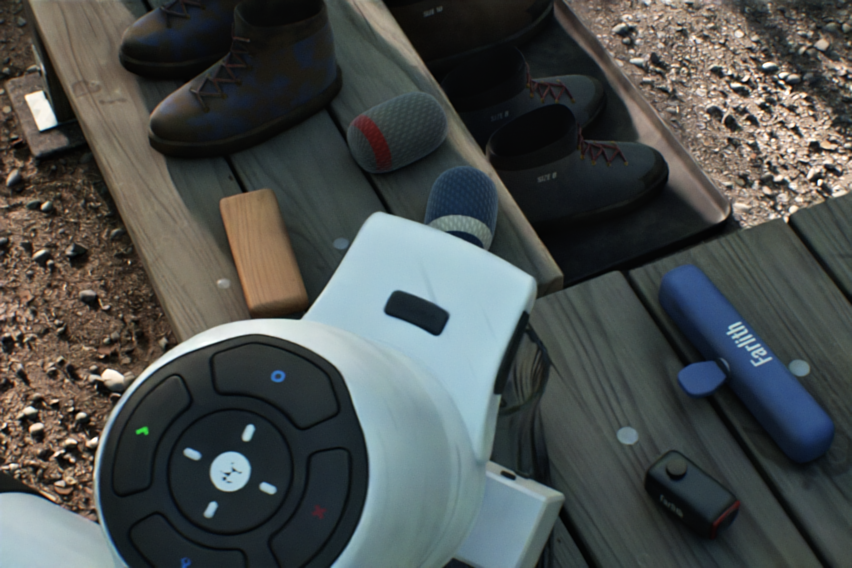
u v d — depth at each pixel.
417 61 1.828
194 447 0.431
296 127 1.767
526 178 2.178
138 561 0.427
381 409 0.445
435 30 2.395
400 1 2.341
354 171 1.726
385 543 0.445
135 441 0.433
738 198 2.307
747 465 1.097
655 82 2.458
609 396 1.134
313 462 0.428
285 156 1.741
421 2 2.355
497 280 0.581
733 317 1.131
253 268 1.584
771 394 1.091
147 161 1.739
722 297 1.144
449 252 0.584
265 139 1.749
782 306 1.181
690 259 1.210
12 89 2.454
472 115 2.241
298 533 0.423
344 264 0.584
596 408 1.128
